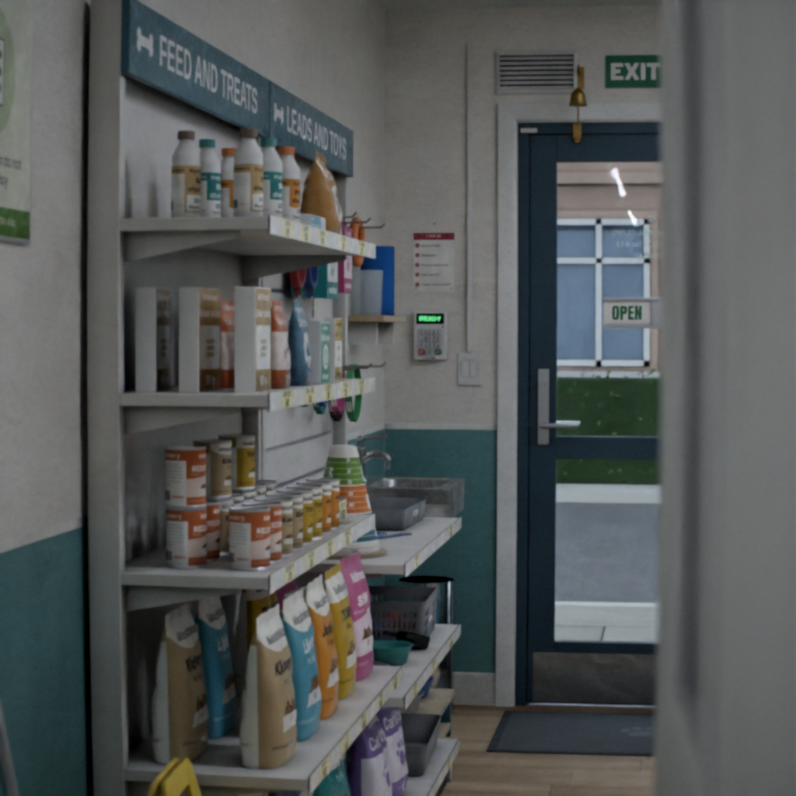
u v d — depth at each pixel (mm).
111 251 3111
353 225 5036
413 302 6357
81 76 3108
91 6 3103
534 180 6275
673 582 817
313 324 3739
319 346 3739
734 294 574
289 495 3477
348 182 5662
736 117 564
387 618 4916
